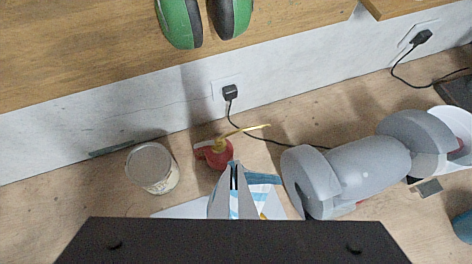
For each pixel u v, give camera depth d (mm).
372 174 508
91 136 617
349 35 605
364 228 107
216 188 362
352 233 104
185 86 564
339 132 745
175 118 679
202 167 698
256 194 264
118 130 635
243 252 95
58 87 417
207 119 748
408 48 777
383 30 636
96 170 693
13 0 278
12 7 284
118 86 491
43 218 640
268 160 708
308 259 92
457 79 792
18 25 305
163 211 647
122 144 709
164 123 683
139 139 717
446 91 774
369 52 716
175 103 613
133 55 412
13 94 397
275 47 550
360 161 514
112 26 352
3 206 651
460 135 691
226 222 110
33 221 636
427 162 549
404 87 813
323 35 570
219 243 99
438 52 888
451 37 810
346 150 539
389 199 665
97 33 353
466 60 863
